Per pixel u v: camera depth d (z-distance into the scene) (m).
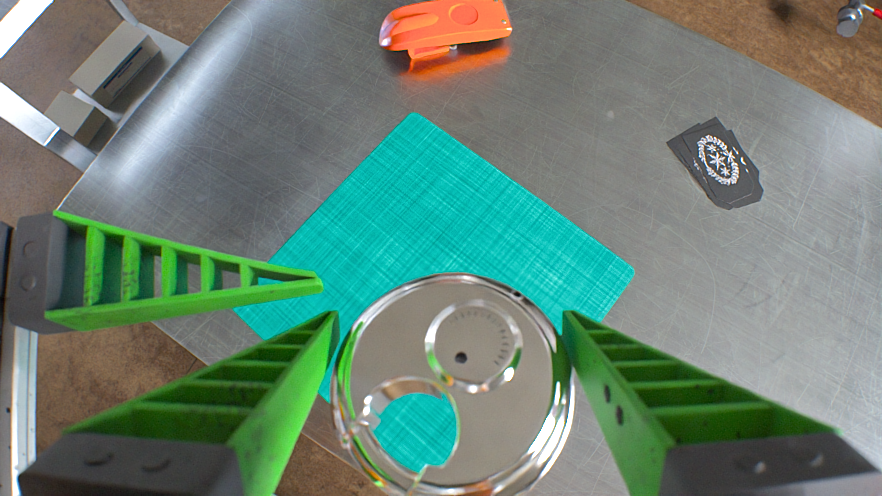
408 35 0.544
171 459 0.072
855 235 0.481
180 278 0.143
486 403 0.127
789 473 0.066
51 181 1.479
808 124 0.526
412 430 0.443
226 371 0.111
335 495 1.151
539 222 0.501
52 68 1.639
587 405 0.444
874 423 0.419
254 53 0.592
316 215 0.515
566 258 0.487
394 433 0.442
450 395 0.129
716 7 1.570
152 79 1.335
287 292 0.143
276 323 0.480
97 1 1.735
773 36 1.524
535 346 0.133
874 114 1.415
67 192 1.461
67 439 0.075
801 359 0.444
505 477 0.119
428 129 0.542
